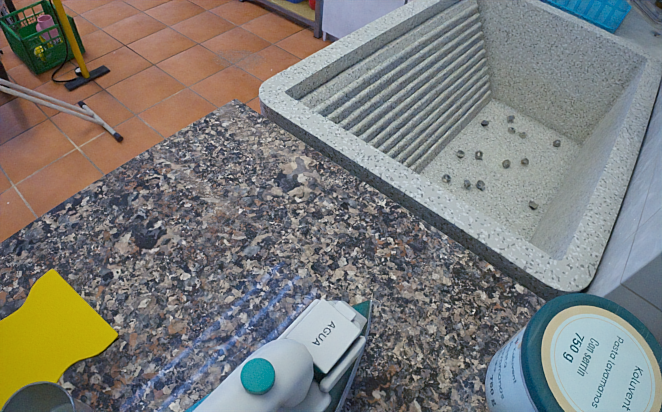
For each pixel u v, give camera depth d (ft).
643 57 2.479
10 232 4.504
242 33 7.653
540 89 3.119
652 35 2.963
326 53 2.092
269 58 7.156
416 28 2.550
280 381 0.644
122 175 1.468
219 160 1.551
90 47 7.087
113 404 0.982
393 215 1.443
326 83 2.088
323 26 7.387
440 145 2.956
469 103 3.125
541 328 0.899
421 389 1.071
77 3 8.208
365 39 2.215
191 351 1.090
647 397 0.803
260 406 0.615
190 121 5.945
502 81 3.299
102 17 7.825
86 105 5.964
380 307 1.215
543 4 2.801
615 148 1.797
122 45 7.169
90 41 7.219
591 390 0.812
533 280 1.340
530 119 3.316
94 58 6.862
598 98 2.848
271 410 0.632
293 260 1.296
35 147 5.404
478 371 1.111
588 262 1.374
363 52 2.234
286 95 1.840
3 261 1.204
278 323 1.161
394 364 1.110
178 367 1.060
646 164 1.584
